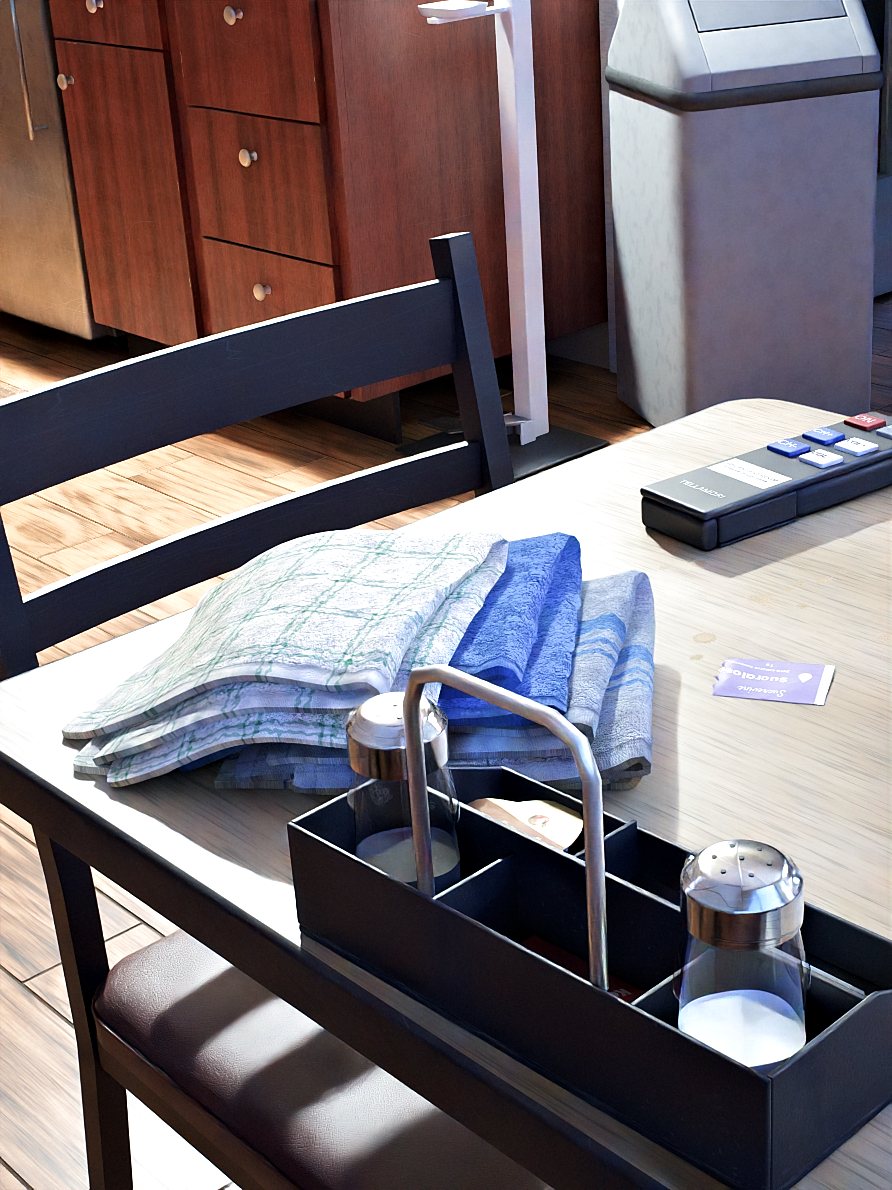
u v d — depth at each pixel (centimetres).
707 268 310.2
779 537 102.5
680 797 78.0
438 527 107.0
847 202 312.8
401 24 316.9
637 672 82.6
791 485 103.3
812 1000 59.4
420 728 61.8
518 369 333.8
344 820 70.7
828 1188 56.6
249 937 71.9
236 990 111.0
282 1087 102.7
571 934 67.5
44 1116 175.9
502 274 348.1
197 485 329.1
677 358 320.8
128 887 78.9
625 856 71.3
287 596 85.4
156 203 360.5
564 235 356.1
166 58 343.5
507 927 69.0
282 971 70.8
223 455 342.6
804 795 77.5
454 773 74.4
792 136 305.6
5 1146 172.4
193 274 360.1
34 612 110.0
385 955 66.8
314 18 308.2
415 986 66.0
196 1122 106.0
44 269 407.0
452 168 333.0
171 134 349.1
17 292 419.8
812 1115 56.3
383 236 326.7
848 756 80.2
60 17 365.4
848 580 96.8
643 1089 58.3
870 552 99.9
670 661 89.6
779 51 301.3
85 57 363.1
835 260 316.2
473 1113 63.5
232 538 119.7
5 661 108.4
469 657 81.1
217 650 83.5
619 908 65.0
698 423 120.4
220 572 119.8
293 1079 103.2
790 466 105.6
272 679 79.4
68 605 111.8
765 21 302.8
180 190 353.1
